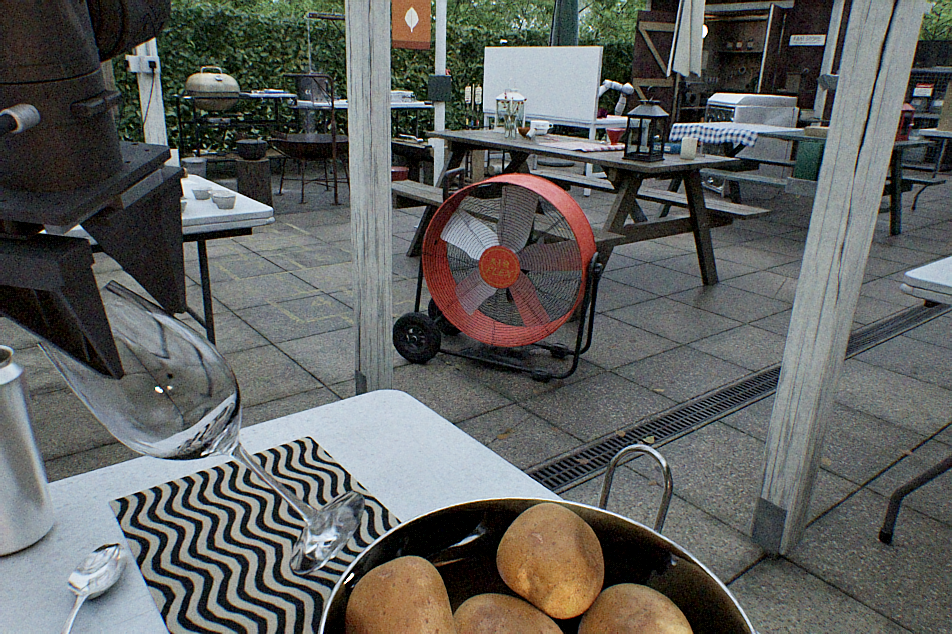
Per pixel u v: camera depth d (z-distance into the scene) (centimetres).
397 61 862.3
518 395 254.8
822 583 164.7
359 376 229.9
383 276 218.0
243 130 760.7
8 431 54.1
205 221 184.0
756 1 939.0
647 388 264.4
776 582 164.5
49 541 59.0
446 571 52.3
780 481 163.6
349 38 196.2
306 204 586.5
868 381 276.6
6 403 53.6
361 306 220.4
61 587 54.0
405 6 445.5
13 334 294.7
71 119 33.8
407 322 273.9
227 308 335.6
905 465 216.7
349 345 294.8
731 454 219.7
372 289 216.8
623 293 377.0
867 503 196.6
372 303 218.3
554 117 677.3
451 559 52.6
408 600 40.7
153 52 378.2
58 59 32.4
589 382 267.4
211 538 59.9
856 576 167.5
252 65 750.6
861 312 359.0
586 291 254.7
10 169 34.0
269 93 700.8
